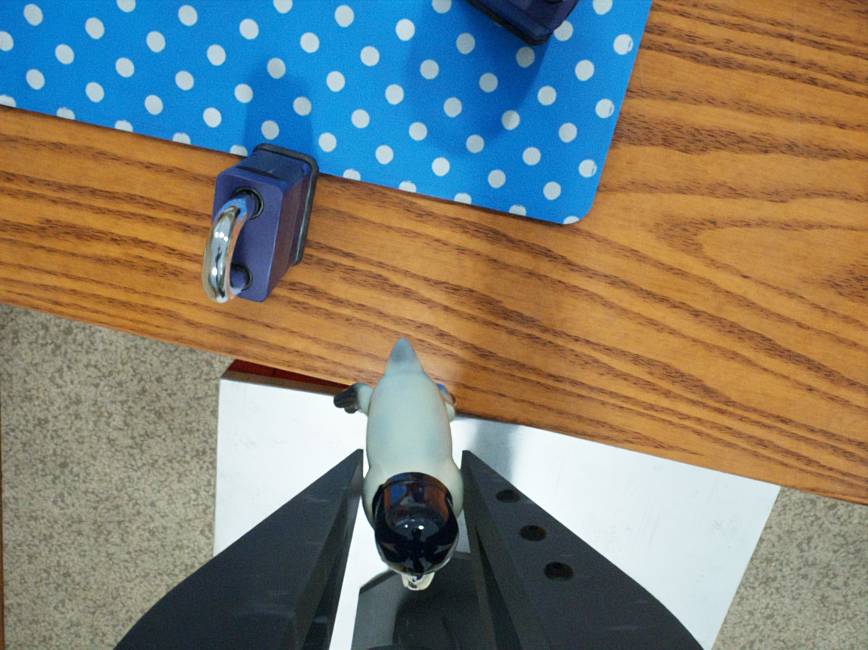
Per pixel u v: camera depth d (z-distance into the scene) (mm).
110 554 1306
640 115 284
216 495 535
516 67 274
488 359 330
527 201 295
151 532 1282
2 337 1130
